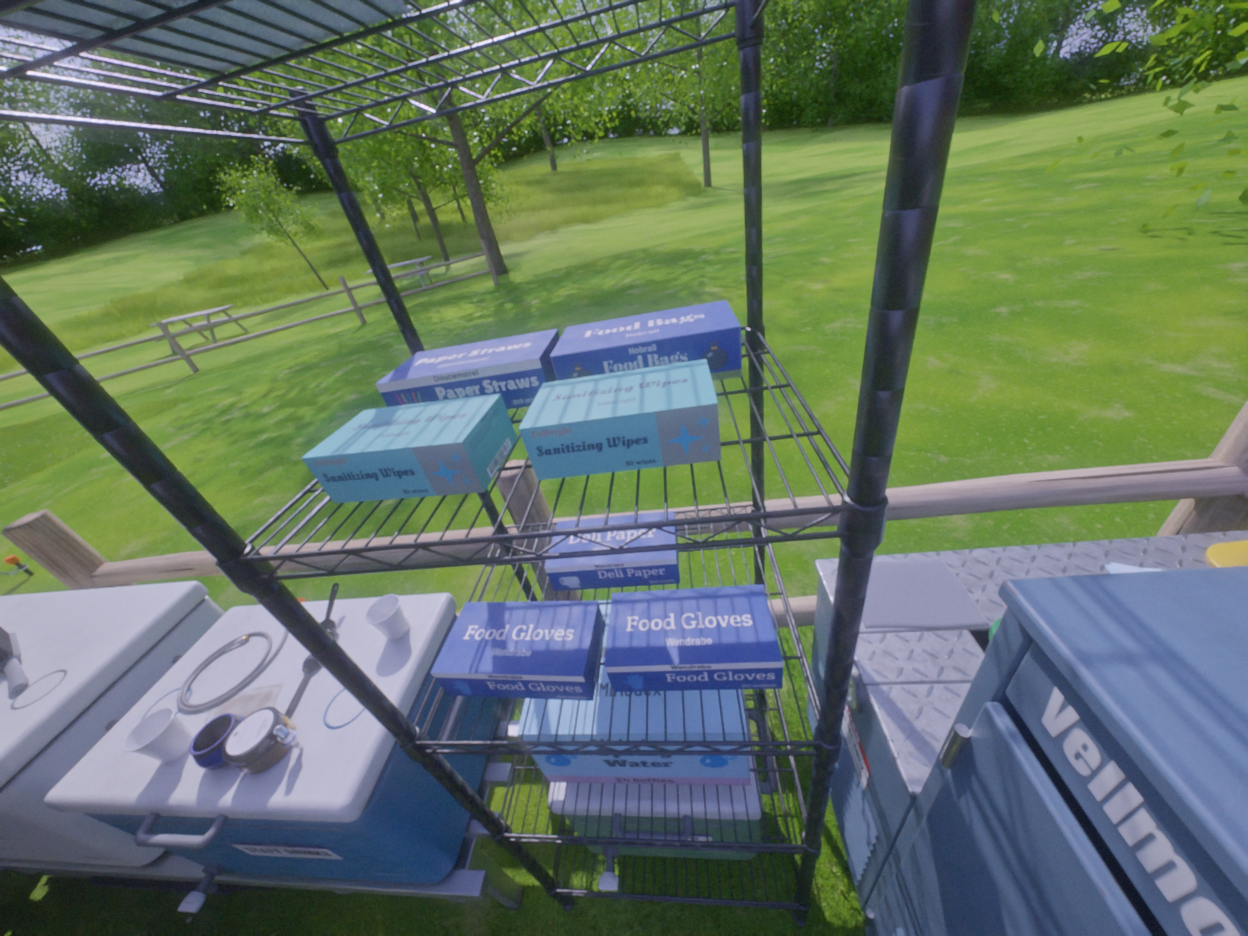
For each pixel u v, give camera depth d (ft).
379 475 1.381
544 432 1.262
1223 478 2.961
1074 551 2.648
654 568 2.385
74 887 4.344
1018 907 1.158
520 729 2.467
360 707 2.513
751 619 1.938
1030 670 1.080
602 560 2.416
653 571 2.400
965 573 2.662
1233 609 0.930
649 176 94.113
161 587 3.664
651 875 3.618
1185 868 0.760
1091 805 0.945
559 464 1.323
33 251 103.223
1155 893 0.823
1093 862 0.919
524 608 2.233
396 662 2.729
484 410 1.429
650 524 1.096
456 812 2.917
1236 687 0.816
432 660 2.868
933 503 3.265
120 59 108.944
